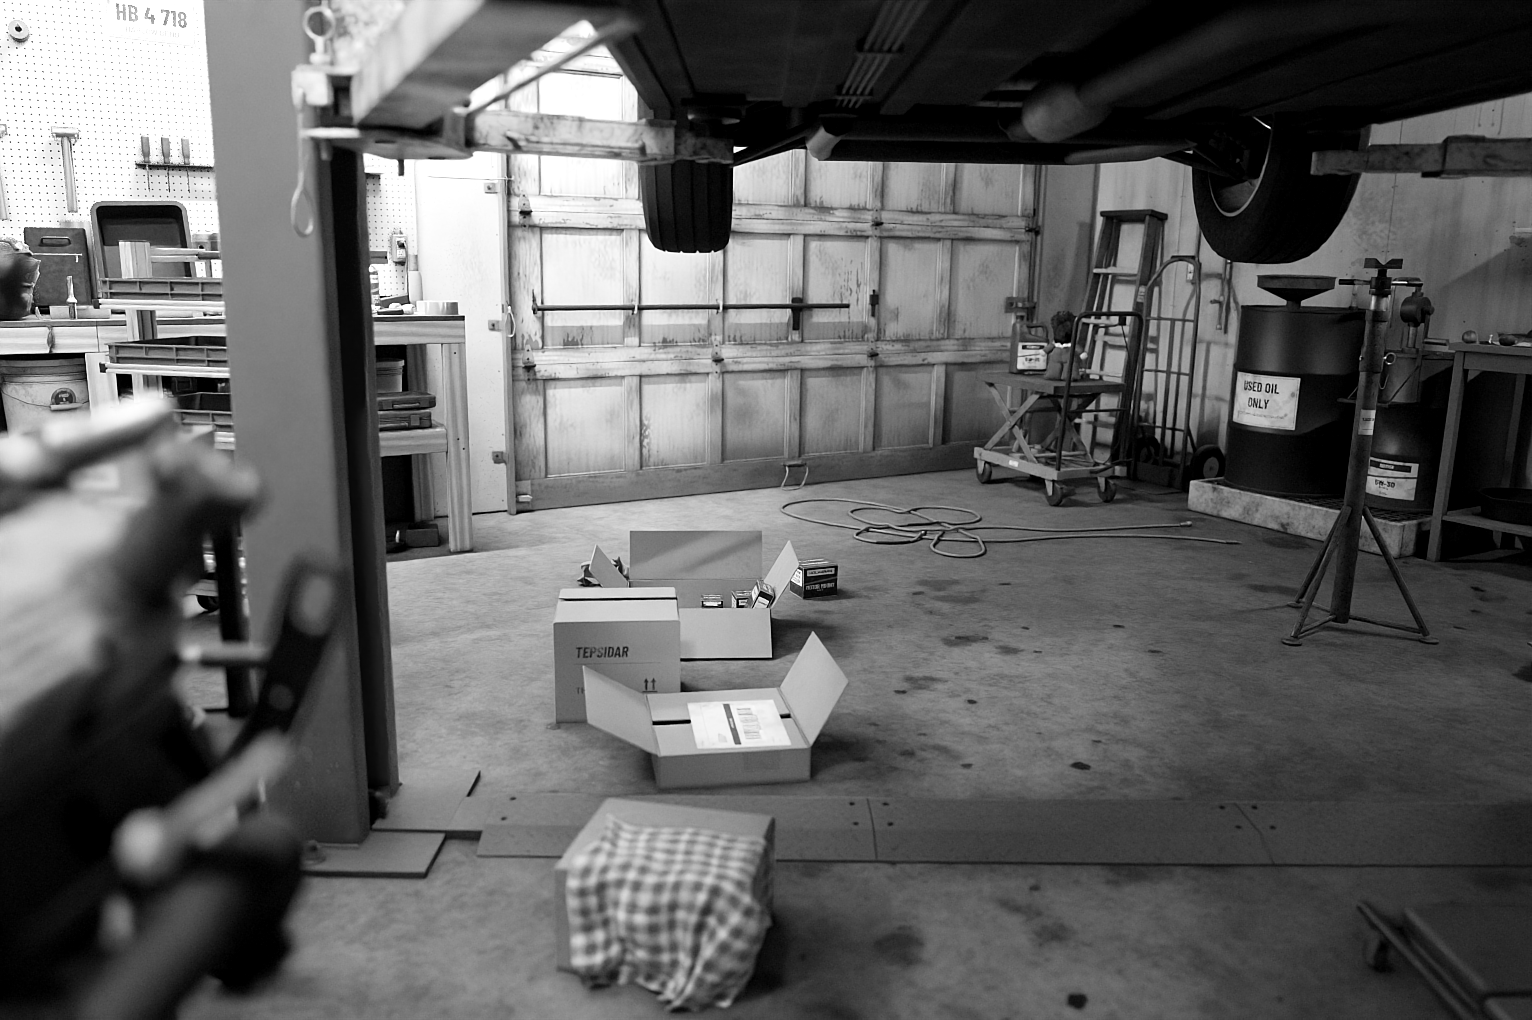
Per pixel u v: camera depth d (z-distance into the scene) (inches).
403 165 92.25
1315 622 147.55
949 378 258.03
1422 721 120.20
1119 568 179.91
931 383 255.75
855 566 178.73
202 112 175.11
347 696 87.75
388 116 70.32
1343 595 148.65
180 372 128.97
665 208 113.55
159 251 139.27
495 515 210.06
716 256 222.85
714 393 228.42
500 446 210.16
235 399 82.68
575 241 208.67
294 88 73.63
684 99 98.11
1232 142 124.43
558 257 207.67
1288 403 205.33
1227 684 130.32
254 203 79.73
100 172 169.94
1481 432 199.22
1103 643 143.97
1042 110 86.81
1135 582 172.05
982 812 96.07
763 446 237.05
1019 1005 73.11
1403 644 145.09
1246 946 79.75
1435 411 192.01
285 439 83.28
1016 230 258.86
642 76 86.85
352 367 92.91
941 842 91.97
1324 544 153.10
